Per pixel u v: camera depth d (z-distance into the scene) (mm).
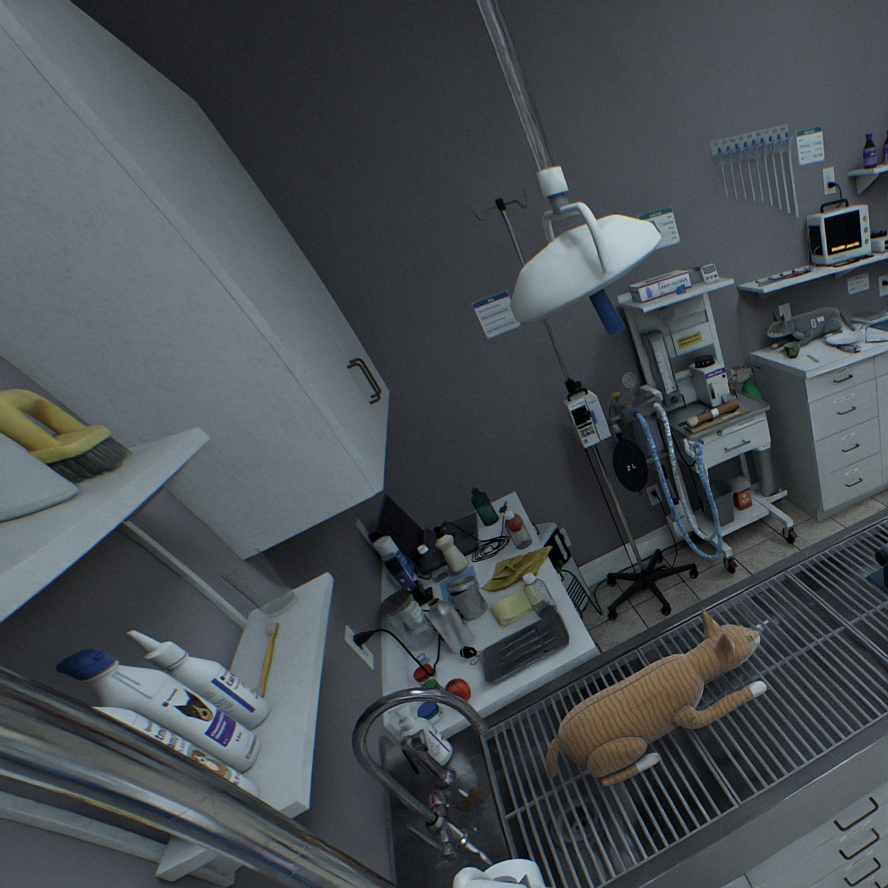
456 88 1741
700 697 1149
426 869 1040
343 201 1757
